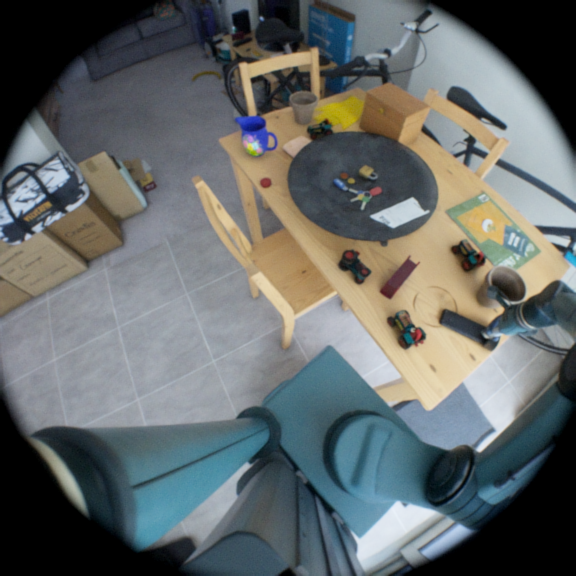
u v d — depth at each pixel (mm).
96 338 1469
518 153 1170
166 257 1697
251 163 996
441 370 656
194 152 2137
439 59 1283
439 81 1360
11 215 1104
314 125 1021
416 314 723
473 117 903
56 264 1503
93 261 1702
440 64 1295
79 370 1388
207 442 156
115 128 2366
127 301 1568
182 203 1893
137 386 1352
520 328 498
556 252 800
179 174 2028
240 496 309
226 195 1914
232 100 1979
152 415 1289
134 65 3011
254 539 155
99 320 1518
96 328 1496
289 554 167
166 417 1285
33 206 1155
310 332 1462
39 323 1513
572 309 320
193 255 1697
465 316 716
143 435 104
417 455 381
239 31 2145
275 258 1149
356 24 1886
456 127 1418
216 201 840
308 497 382
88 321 1516
